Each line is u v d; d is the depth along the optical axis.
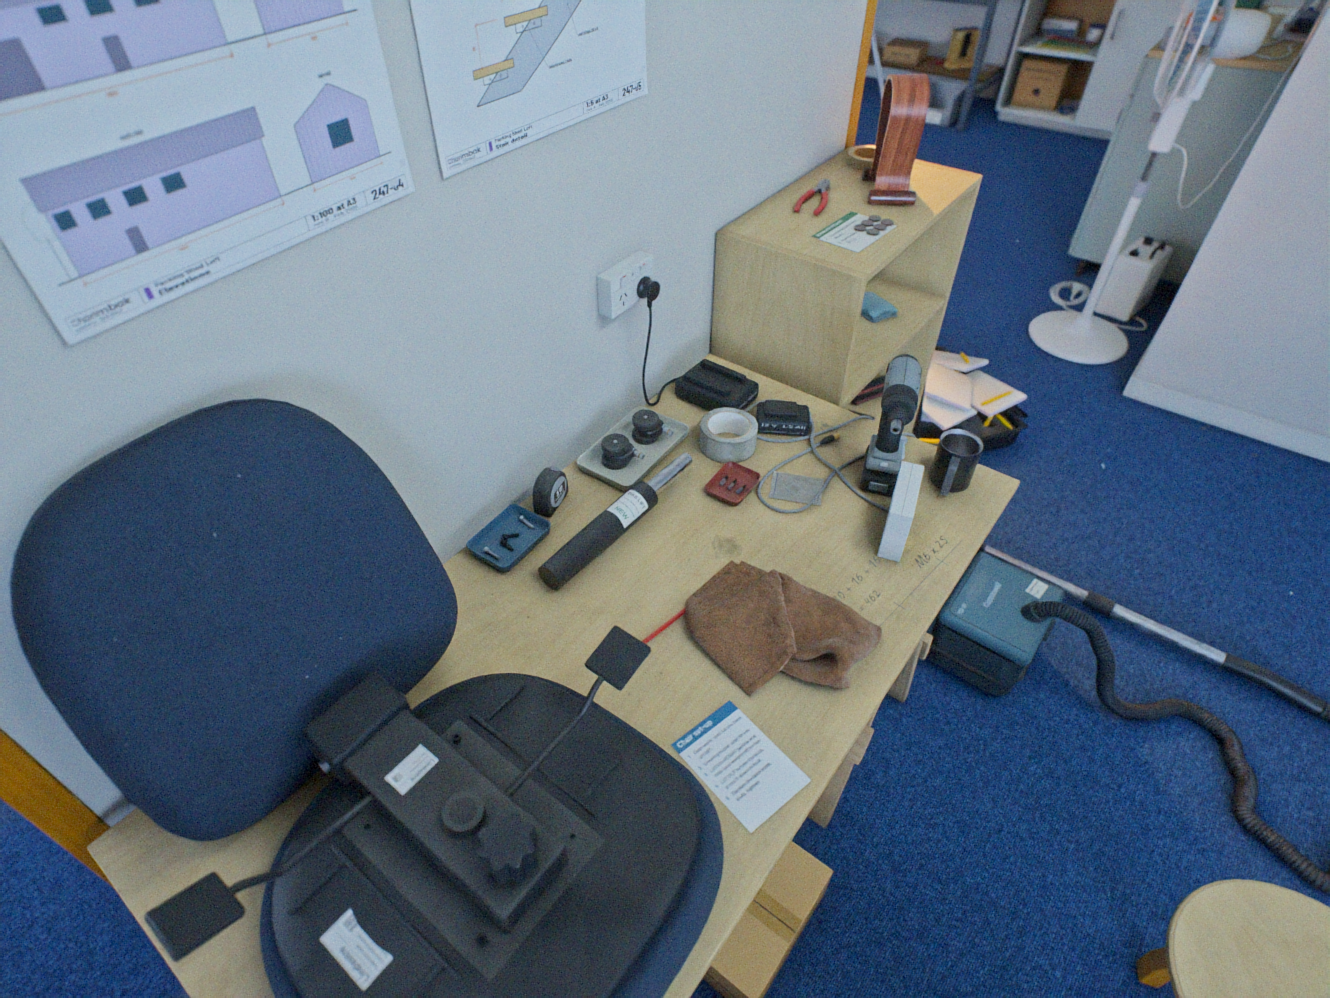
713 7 1.281
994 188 3.970
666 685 1.090
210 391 0.875
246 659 0.851
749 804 0.962
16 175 0.659
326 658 0.918
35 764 0.894
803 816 0.951
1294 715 1.805
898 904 1.535
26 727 0.871
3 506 0.759
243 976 0.843
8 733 0.858
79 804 0.962
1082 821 1.641
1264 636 1.963
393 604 0.963
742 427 1.461
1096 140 4.397
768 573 1.172
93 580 0.735
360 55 0.846
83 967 1.503
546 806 0.855
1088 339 2.875
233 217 0.811
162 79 0.711
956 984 1.434
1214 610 2.025
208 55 0.732
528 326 1.252
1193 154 2.828
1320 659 1.911
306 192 0.862
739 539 1.287
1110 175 3.022
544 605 1.200
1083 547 2.196
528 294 1.221
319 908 0.792
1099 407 2.651
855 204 1.644
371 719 0.879
